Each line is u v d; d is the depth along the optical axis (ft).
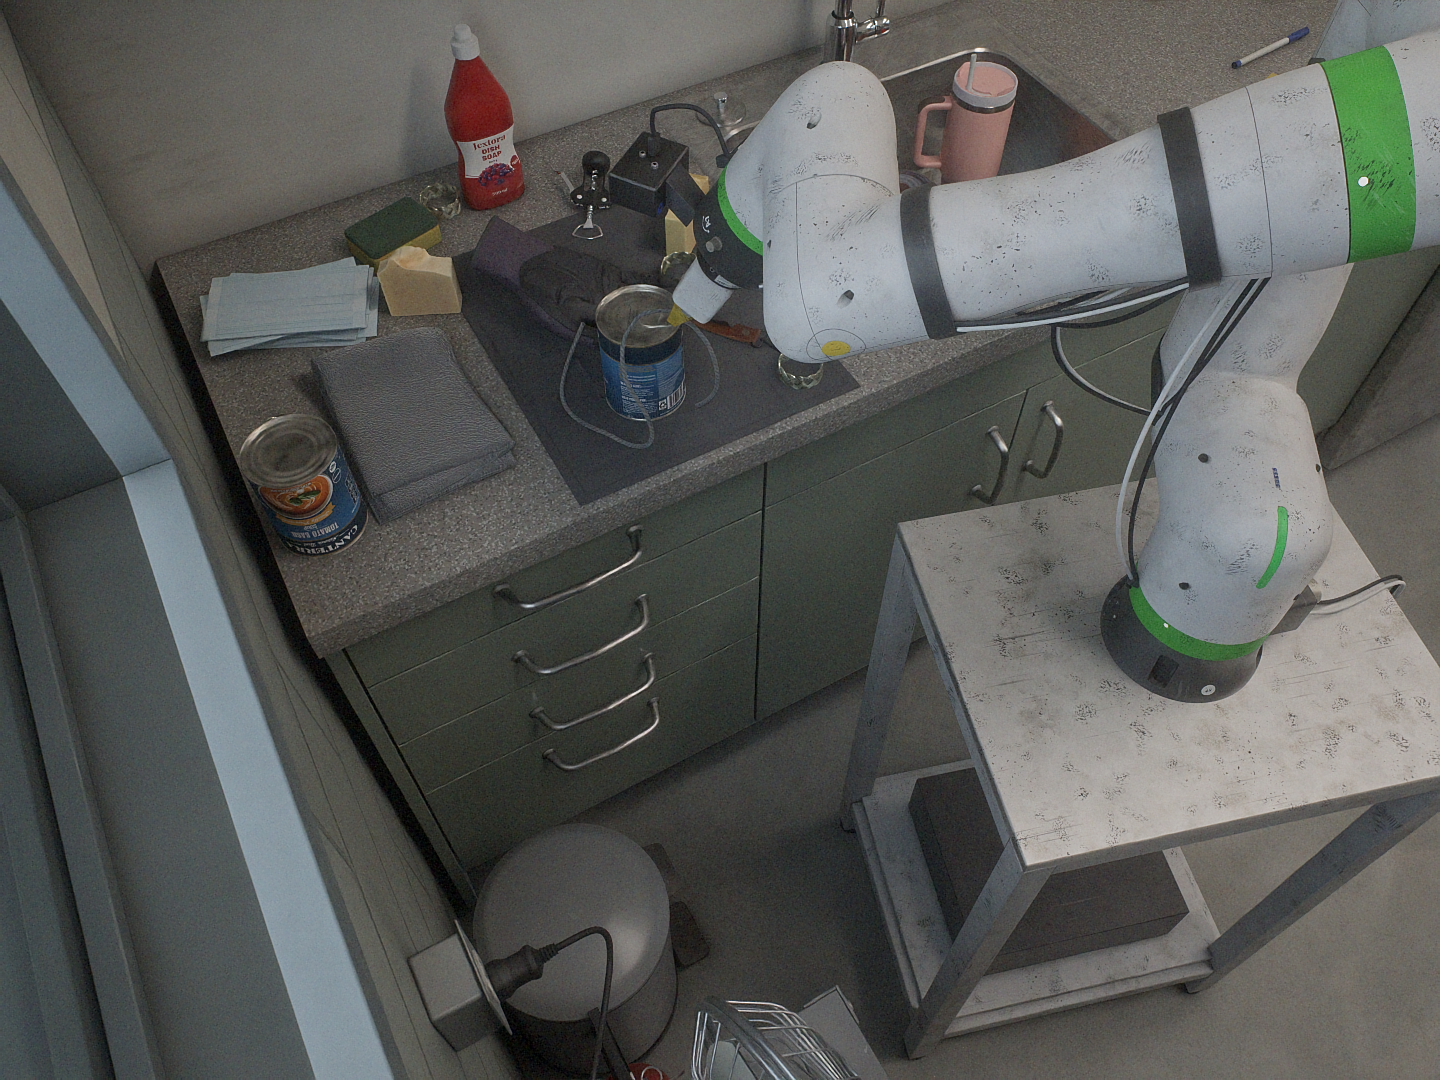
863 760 5.443
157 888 1.913
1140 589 3.542
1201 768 3.517
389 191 4.739
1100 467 5.904
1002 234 2.458
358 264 4.476
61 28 3.755
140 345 3.244
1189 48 5.346
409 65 4.445
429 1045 2.632
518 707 4.697
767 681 5.755
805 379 4.033
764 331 4.232
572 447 3.924
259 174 4.460
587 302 4.174
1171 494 3.318
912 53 5.311
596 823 6.250
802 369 4.138
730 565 4.725
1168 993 5.727
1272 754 3.544
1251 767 3.519
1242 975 5.777
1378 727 3.598
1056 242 2.431
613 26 4.766
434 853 6.153
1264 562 3.081
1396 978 5.768
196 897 1.904
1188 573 3.270
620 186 3.197
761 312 4.311
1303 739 3.574
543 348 4.201
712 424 3.984
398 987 2.556
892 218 2.554
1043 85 5.178
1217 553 3.141
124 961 1.793
